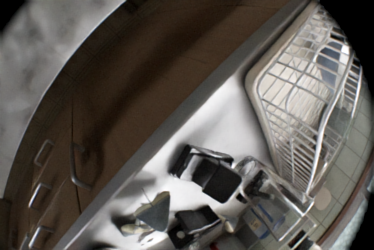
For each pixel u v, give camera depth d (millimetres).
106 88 450
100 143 321
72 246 234
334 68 184
